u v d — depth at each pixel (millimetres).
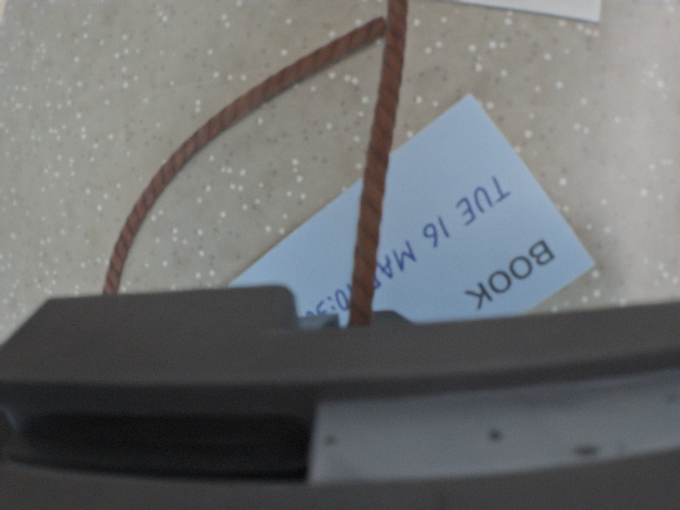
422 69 106
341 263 116
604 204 97
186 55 124
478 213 104
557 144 99
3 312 161
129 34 129
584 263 98
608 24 92
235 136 122
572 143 98
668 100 90
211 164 125
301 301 120
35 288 153
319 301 118
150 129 130
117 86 132
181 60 125
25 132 147
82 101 137
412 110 107
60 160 143
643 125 92
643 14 89
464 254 106
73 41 137
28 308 155
